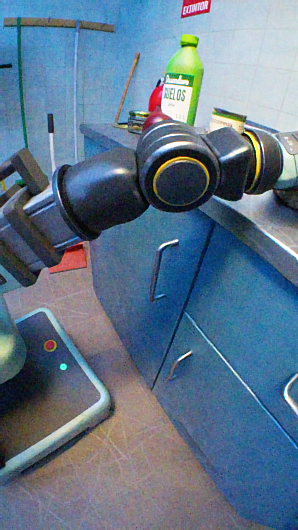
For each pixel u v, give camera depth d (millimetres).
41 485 534
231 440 393
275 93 587
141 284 560
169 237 390
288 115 586
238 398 340
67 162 1723
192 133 166
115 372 931
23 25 849
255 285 256
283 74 531
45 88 1235
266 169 168
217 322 340
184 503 552
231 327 314
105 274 835
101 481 588
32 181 184
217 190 184
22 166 173
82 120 1549
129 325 761
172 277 421
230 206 246
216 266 308
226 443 415
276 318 239
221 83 745
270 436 285
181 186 170
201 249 326
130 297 662
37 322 778
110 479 599
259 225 221
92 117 1574
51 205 184
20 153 168
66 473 588
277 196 305
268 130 659
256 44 546
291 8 383
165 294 464
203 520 502
